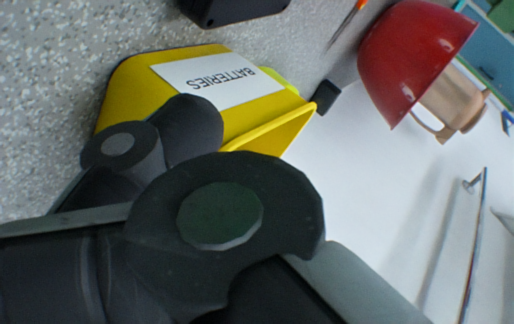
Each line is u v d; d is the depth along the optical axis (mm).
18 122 165
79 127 215
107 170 71
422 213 696
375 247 565
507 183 1084
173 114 86
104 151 76
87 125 221
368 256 544
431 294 548
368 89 671
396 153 809
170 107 88
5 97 146
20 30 128
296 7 338
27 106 164
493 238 779
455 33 531
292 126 290
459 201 810
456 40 526
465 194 852
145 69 201
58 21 144
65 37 155
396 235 610
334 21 456
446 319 522
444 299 553
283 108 238
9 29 122
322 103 670
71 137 215
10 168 181
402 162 794
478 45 2007
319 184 607
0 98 143
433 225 686
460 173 920
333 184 625
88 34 166
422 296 536
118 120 209
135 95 196
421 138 937
